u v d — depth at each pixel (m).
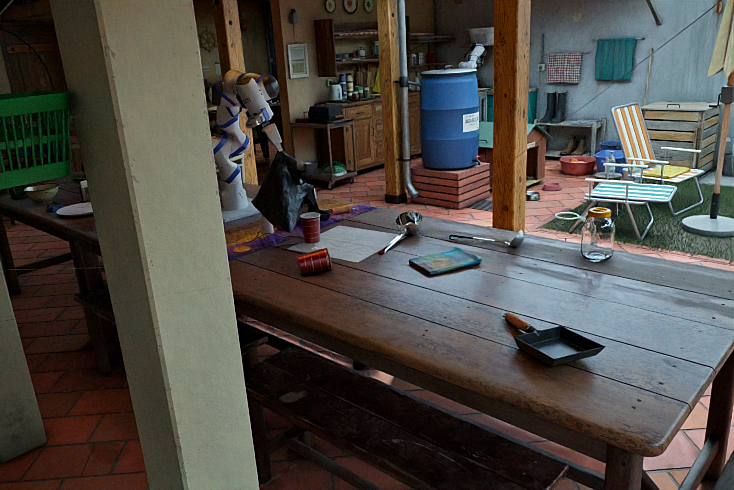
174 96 1.156
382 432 1.950
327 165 7.256
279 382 2.272
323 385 2.234
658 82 7.030
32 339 3.777
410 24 8.428
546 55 7.829
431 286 2.171
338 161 7.153
